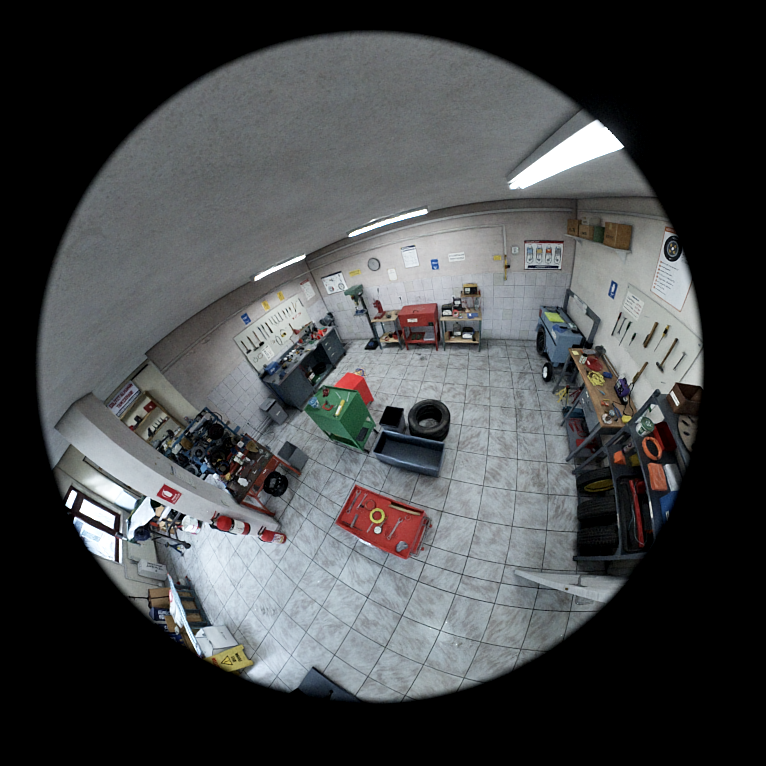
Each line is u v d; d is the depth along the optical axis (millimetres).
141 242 181
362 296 4262
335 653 594
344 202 769
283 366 3366
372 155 339
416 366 3633
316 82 77
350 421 2113
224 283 1476
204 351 2451
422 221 2602
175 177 118
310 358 4474
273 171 264
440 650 500
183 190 155
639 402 701
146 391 2397
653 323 530
